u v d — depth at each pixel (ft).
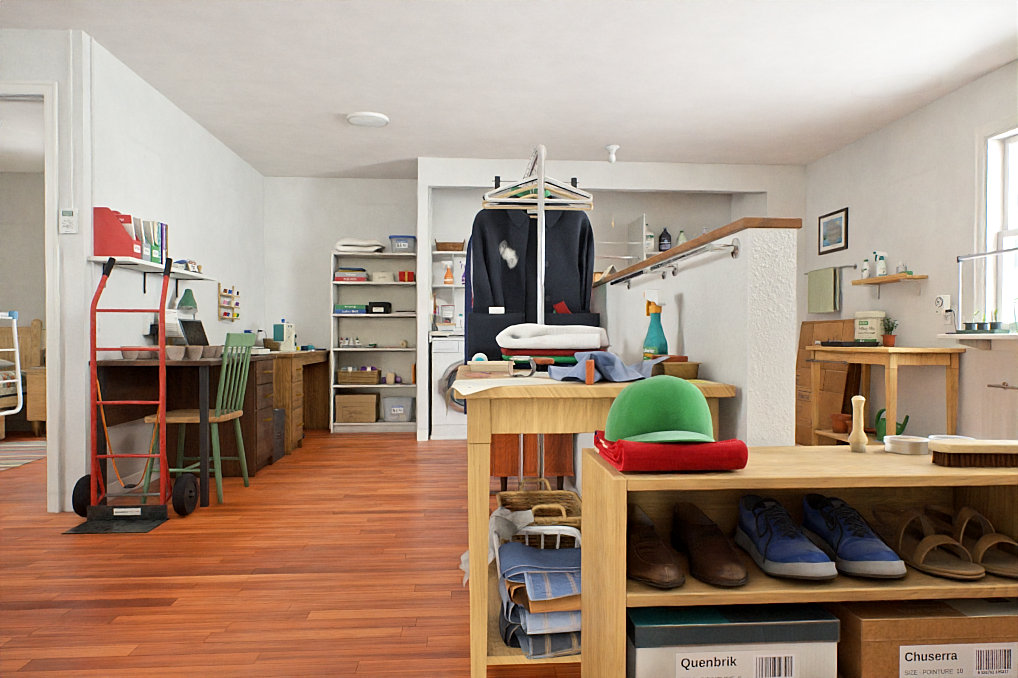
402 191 21.305
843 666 3.776
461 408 18.912
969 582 3.673
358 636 6.478
